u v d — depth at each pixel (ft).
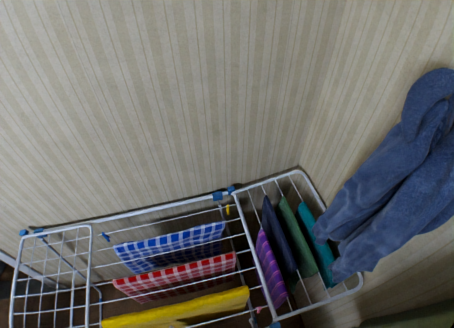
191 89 2.234
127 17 1.660
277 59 2.217
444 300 1.329
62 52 1.706
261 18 1.902
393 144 1.171
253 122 2.734
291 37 2.084
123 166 2.746
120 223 3.605
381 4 1.581
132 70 1.964
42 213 3.002
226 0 1.741
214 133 2.713
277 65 2.264
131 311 4.936
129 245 2.955
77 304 4.994
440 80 0.873
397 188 1.333
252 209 4.295
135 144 2.553
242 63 2.164
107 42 1.750
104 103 2.116
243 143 2.954
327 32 2.120
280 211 3.232
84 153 2.467
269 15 1.897
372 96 1.904
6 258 3.547
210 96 2.340
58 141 2.274
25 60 1.659
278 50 2.151
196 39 1.908
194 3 1.705
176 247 3.228
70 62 1.777
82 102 2.051
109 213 3.350
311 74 2.433
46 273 4.345
